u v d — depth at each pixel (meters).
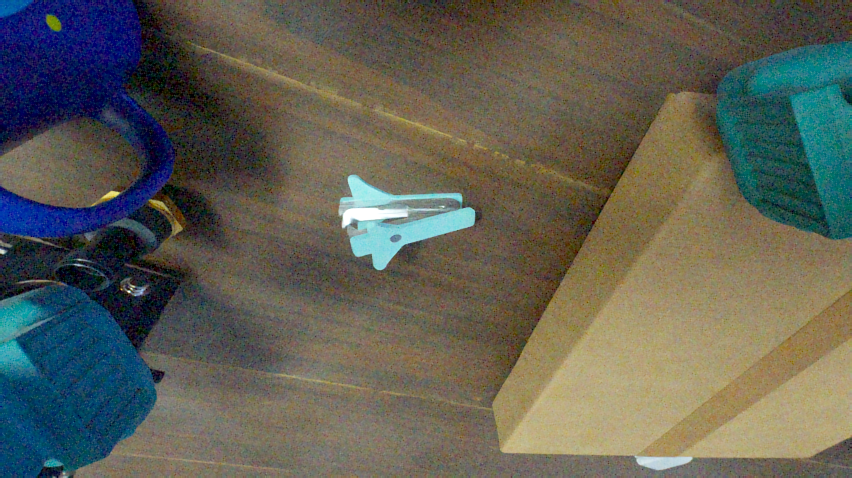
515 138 0.188
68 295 0.122
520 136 0.188
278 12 0.151
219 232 0.222
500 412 0.334
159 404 0.351
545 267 0.248
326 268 0.243
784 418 0.290
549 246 0.236
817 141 0.087
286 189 0.204
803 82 0.099
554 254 0.241
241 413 0.366
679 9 0.154
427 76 0.168
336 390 0.343
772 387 0.257
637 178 0.188
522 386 0.294
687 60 0.167
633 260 0.184
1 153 0.113
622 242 0.194
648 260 0.180
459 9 0.152
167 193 0.203
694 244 0.174
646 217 0.178
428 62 0.164
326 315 0.274
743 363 0.238
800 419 0.292
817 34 0.161
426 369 0.324
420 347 0.303
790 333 0.219
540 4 0.151
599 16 0.155
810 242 0.174
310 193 0.206
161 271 0.241
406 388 0.344
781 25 0.159
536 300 0.269
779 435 0.310
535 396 0.270
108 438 0.102
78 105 0.135
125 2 0.141
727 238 0.172
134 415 0.117
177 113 0.176
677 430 0.297
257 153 0.190
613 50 0.163
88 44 0.126
